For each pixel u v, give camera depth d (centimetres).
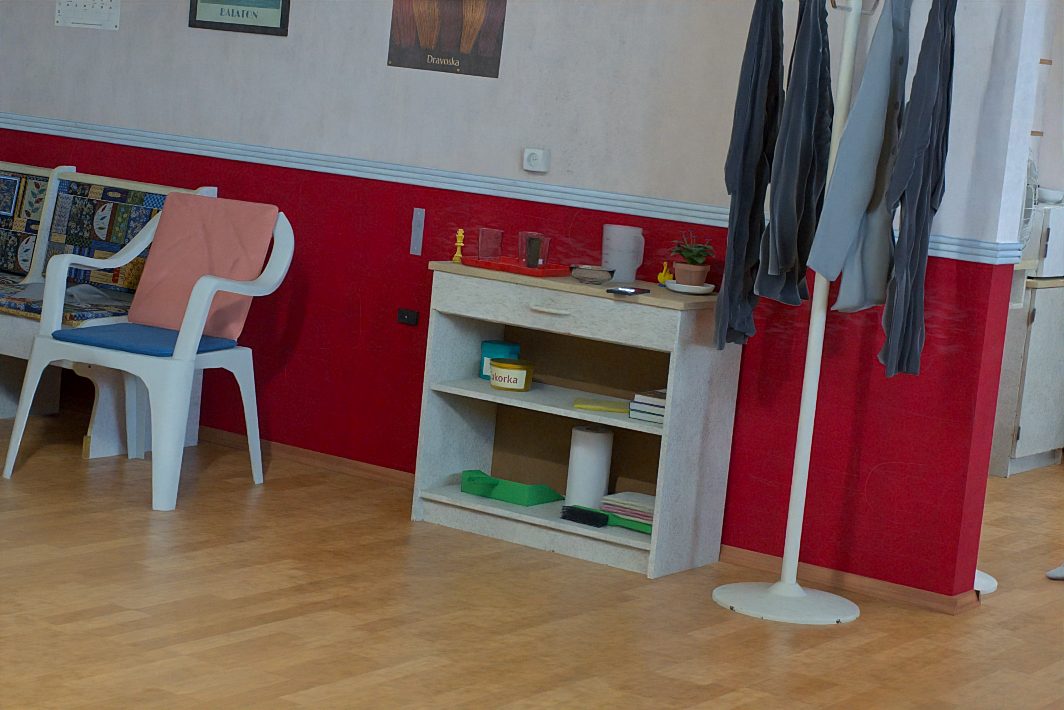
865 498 591.4
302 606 521.2
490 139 653.6
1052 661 538.8
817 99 559.3
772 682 494.7
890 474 586.9
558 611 540.5
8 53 765.3
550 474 644.2
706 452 599.3
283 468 688.4
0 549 548.1
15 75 763.9
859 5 549.9
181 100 721.4
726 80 608.3
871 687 498.7
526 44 644.6
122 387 681.0
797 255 566.0
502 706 455.8
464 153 659.1
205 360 630.6
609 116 630.0
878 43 540.5
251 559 563.4
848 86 552.2
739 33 605.3
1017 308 789.9
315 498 647.4
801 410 563.6
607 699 468.4
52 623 485.3
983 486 585.2
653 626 534.9
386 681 465.7
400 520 628.4
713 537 610.0
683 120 616.6
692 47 613.7
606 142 631.1
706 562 608.9
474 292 612.7
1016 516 729.1
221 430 718.8
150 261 665.7
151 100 728.8
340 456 691.9
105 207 717.8
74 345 622.4
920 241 544.4
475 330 638.6
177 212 666.4
